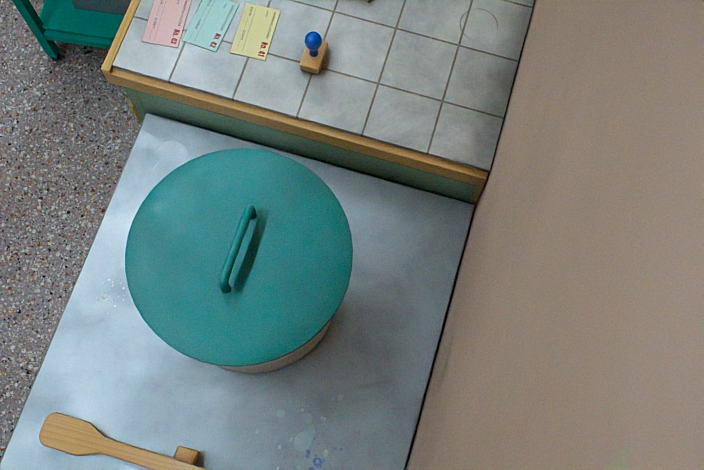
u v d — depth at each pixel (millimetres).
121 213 1225
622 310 305
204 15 1220
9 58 2198
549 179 581
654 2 403
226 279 941
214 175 1017
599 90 485
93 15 2074
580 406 325
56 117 2147
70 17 2070
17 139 2125
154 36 1206
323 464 1119
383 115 1177
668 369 240
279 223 1000
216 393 1145
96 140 2130
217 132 1273
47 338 1964
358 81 1194
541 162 650
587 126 490
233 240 953
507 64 1209
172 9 1221
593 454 289
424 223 1233
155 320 957
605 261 352
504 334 583
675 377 233
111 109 2159
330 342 1172
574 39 665
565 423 341
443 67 1205
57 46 2214
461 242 1225
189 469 1077
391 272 1208
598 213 393
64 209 2068
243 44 1206
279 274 980
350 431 1134
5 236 2041
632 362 275
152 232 992
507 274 660
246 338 954
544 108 734
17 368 1939
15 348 1954
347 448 1127
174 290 970
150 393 1143
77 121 2145
